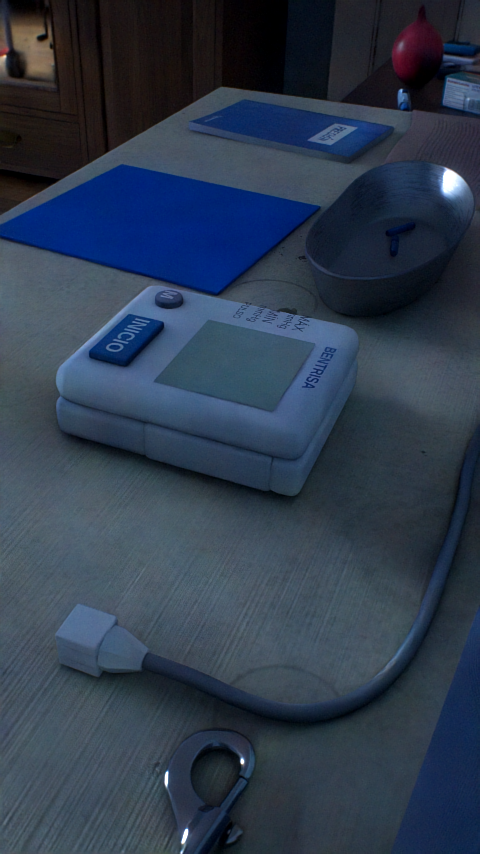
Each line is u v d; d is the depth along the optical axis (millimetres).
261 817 265
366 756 284
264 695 303
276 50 2601
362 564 359
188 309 451
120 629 307
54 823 262
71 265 596
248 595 343
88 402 401
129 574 350
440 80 1262
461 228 615
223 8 2143
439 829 174
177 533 372
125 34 2283
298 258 618
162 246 621
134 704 298
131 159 792
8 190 2785
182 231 646
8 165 2678
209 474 398
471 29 2260
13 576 347
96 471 406
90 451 419
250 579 350
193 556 360
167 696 301
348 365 426
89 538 367
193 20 2194
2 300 549
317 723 294
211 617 333
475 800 155
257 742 287
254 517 382
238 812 267
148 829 261
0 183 2837
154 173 753
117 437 407
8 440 424
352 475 410
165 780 270
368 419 450
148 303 455
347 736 290
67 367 401
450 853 169
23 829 260
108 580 347
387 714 298
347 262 612
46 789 271
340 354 420
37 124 2551
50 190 718
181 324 437
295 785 275
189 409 381
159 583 347
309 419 376
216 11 2152
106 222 656
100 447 422
